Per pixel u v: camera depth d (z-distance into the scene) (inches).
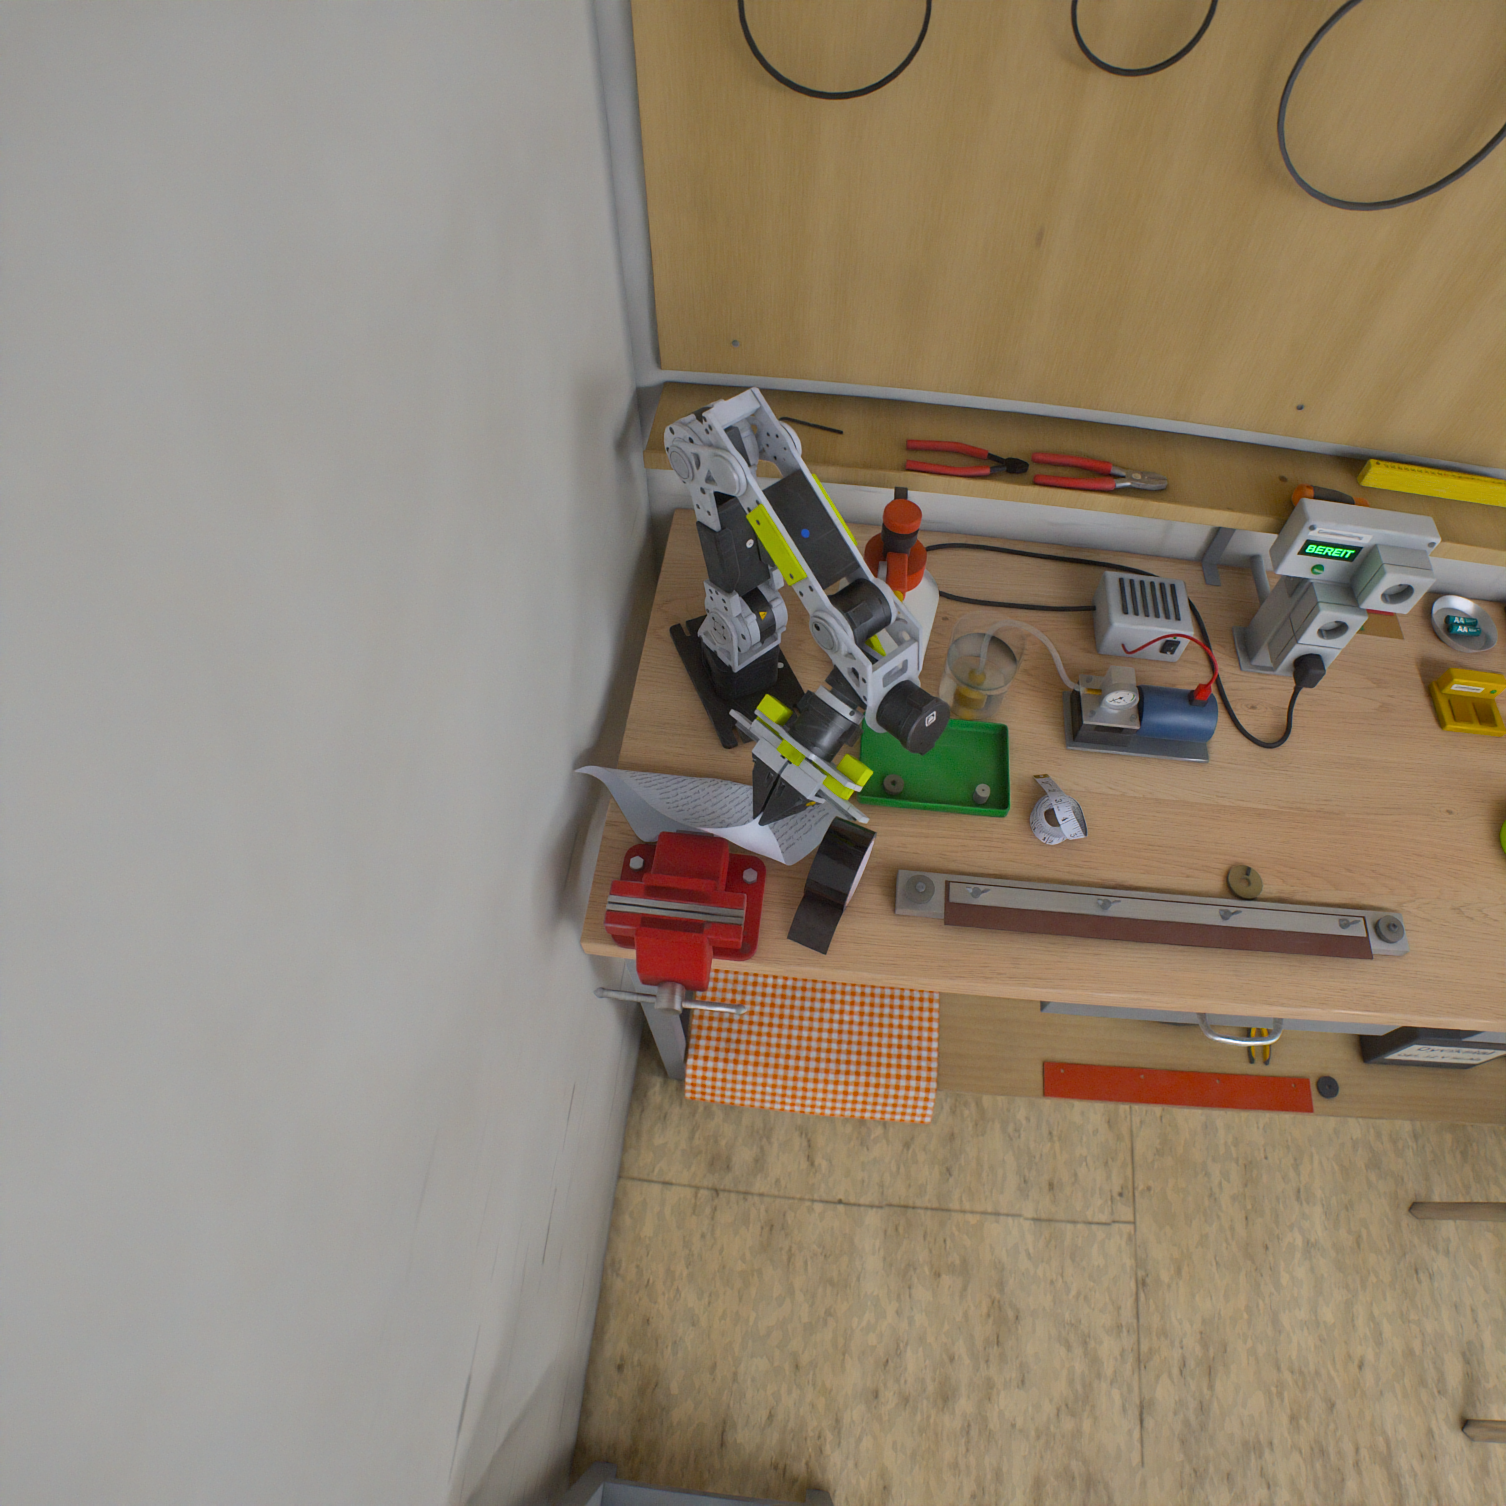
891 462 45.98
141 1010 15.20
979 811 45.96
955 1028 68.93
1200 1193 68.84
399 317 22.14
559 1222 50.26
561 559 39.46
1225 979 42.04
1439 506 45.63
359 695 22.68
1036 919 42.72
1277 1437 59.91
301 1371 21.46
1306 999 41.49
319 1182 22.16
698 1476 58.99
